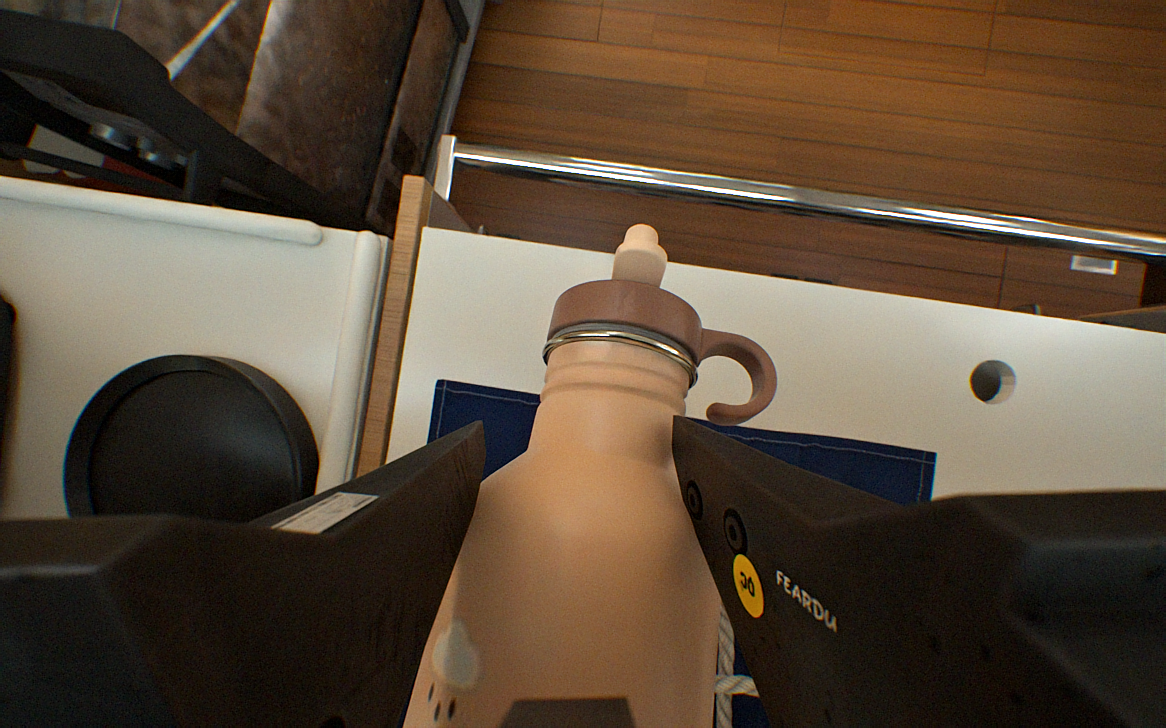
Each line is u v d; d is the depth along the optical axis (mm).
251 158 618
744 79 1196
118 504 318
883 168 1174
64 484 313
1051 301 1149
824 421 305
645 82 1211
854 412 304
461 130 1242
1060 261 1148
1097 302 1142
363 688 62
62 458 338
